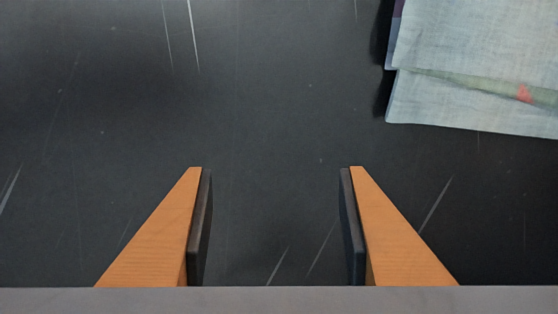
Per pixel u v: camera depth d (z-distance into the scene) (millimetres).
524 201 349
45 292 88
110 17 273
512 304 86
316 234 324
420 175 329
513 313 84
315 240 325
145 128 289
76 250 297
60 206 290
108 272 119
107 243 300
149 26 278
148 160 294
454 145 329
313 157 313
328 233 326
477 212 344
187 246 129
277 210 316
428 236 340
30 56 270
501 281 360
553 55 318
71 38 272
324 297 87
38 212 288
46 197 287
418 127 322
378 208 139
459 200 339
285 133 306
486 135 332
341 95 307
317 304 86
